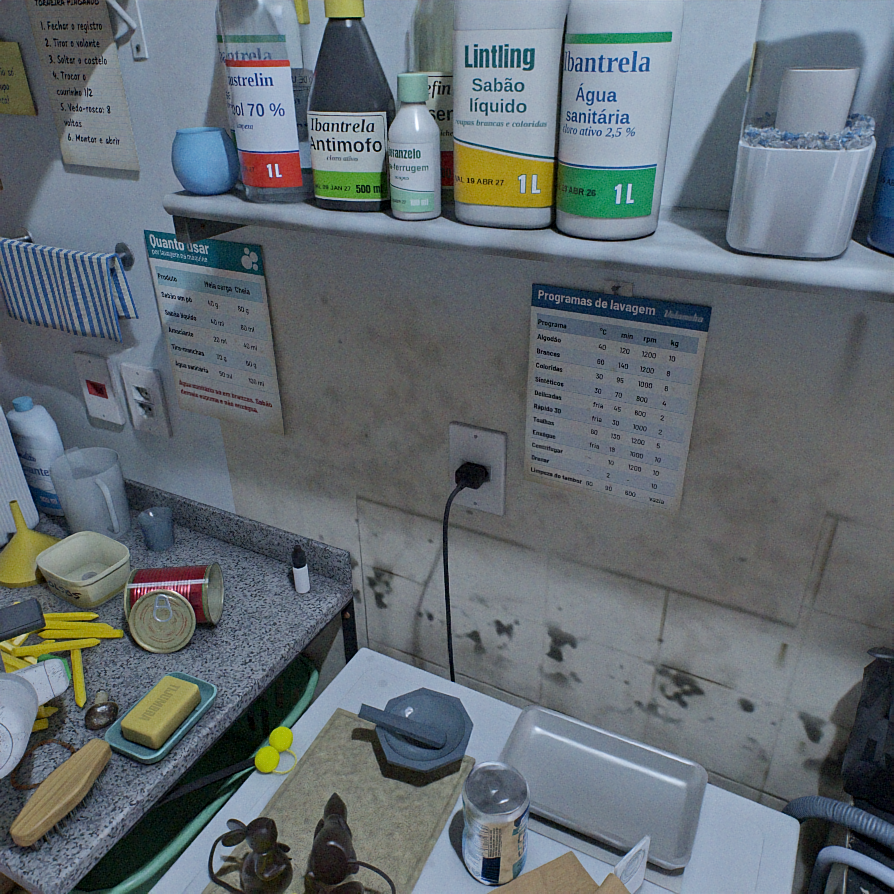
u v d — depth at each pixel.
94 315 1.140
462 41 0.607
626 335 0.805
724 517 0.849
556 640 1.051
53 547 1.206
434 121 0.669
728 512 0.844
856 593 0.814
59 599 1.182
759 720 0.946
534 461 0.930
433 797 0.899
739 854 0.839
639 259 0.602
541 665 1.085
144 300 1.151
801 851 1.006
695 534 0.876
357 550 1.167
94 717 0.949
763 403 0.774
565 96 0.594
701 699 0.975
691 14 0.659
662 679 0.991
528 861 0.834
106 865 1.275
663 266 0.596
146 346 1.196
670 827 0.860
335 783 0.917
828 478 0.776
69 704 0.999
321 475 1.133
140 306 1.162
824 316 0.712
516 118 0.614
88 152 1.062
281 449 1.151
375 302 0.948
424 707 0.977
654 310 0.780
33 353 1.350
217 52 0.901
